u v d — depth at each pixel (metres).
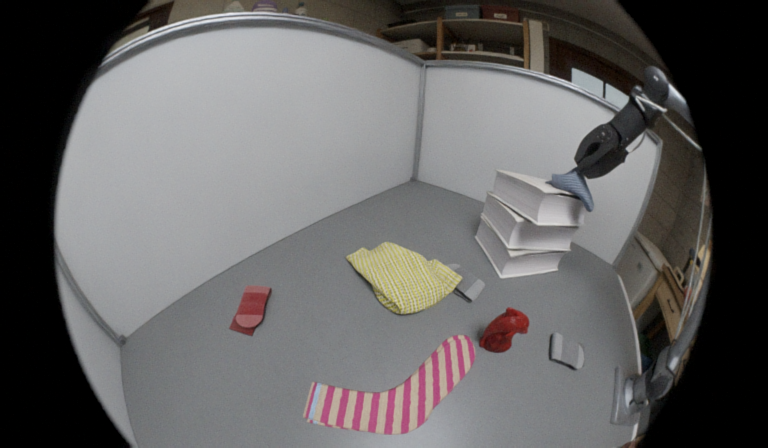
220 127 0.248
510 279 0.386
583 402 0.107
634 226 0.275
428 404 0.186
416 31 0.984
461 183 0.779
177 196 0.223
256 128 0.313
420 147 0.825
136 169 0.122
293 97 0.341
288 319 0.293
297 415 0.162
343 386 0.210
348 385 0.212
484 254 0.462
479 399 0.185
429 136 0.773
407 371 0.234
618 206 0.326
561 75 0.656
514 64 0.735
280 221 0.462
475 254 0.462
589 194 0.250
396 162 0.763
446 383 0.211
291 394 0.187
